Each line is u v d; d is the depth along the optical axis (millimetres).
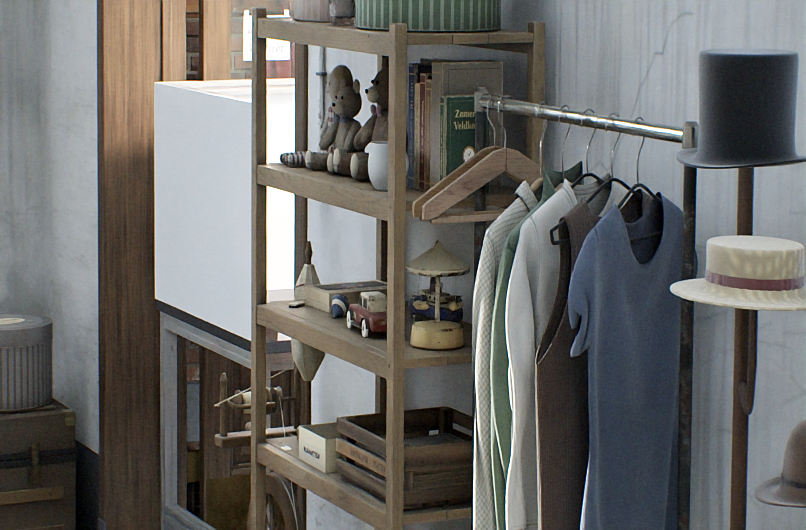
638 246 4668
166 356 8062
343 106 5732
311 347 6105
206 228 7617
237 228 7376
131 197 8295
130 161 8281
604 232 4502
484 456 4835
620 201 4863
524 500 4693
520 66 5510
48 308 8868
